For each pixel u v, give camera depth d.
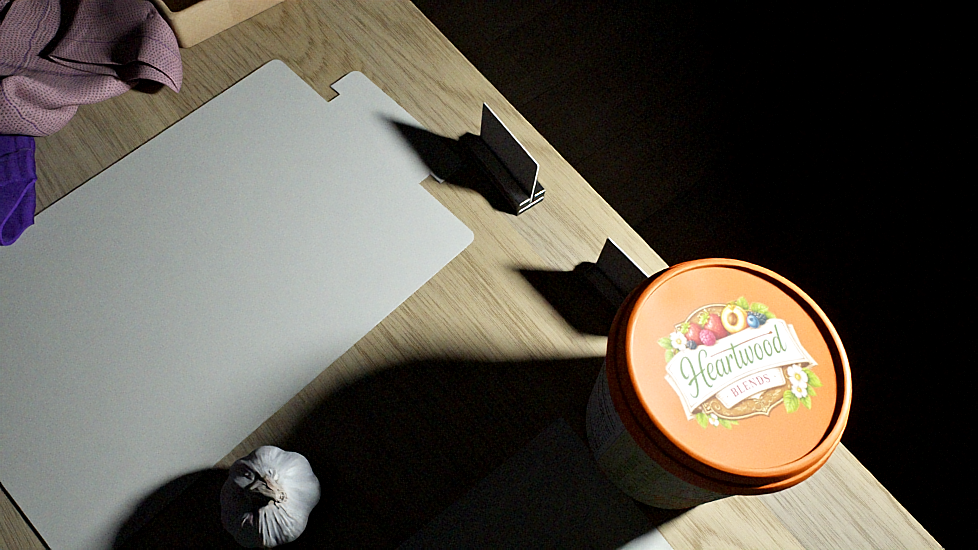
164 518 0.404
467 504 0.414
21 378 0.431
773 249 1.569
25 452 0.414
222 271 0.468
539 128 1.668
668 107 1.716
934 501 1.360
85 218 0.478
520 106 1.692
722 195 1.620
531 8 1.823
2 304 0.450
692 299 0.355
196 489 0.412
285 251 0.477
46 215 0.477
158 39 0.512
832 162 1.676
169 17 0.515
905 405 1.437
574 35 1.794
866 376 1.458
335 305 0.463
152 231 0.477
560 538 0.409
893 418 1.424
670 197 1.610
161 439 0.421
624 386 0.335
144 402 0.430
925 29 1.872
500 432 0.436
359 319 0.460
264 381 0.439
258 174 0.500
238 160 0.504
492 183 0.506
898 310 1.525
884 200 1.640
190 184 0.494
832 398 0.338
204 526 0.404
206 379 0.438
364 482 0.419
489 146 0.505
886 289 1.544
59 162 0.496
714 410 0.331
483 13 1.807
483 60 1.743
